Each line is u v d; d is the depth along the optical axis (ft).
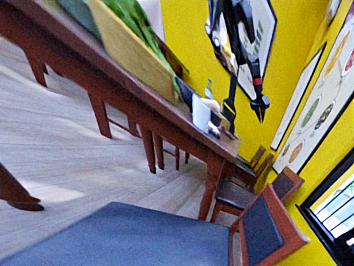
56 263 0.943
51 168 2.444
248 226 1.675
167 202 3.188
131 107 1.327
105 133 3.691
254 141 7.364
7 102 3.003
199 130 1.383
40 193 2.114
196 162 6.050
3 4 1.083
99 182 2.655
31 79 3.831
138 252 1.177
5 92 3.153
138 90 1.169
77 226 1.122
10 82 3.412
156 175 3.708
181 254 1.363
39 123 2.999
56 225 1.920
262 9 5.066
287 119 5.724
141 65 1.235
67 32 1.034
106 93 1.273
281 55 5.668
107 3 1.475
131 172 3.276
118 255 1.098
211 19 1.723
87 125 3.682
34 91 3.584
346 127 2.306
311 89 4.401
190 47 5.242
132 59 1.208
